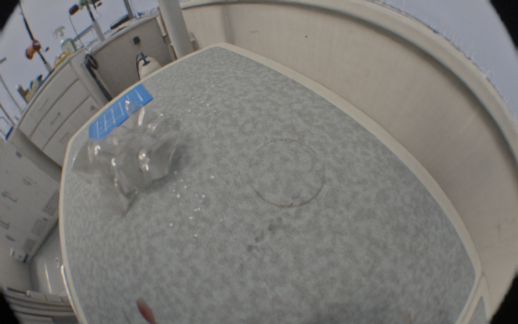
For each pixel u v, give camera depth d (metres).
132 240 0.140
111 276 0.114
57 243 0.619
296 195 0.157
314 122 0.205
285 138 0.194
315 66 0.359
